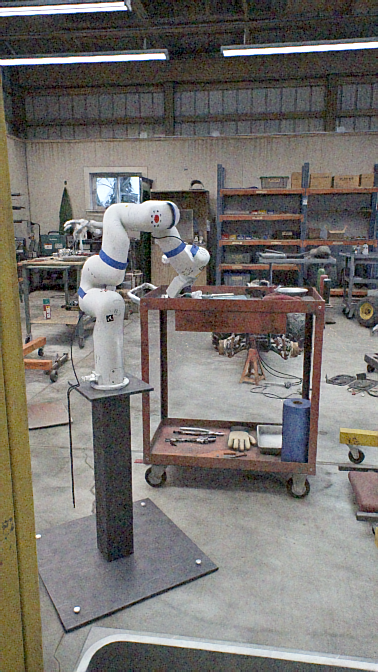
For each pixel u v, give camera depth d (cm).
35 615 33.7
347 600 164.7
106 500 175.4
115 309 163.3
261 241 805.3
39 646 34.5
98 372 168.7
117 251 162.3
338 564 181.5
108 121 868.5
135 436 288.2
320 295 223.8
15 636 30.5
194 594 167.0
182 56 834.5
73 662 142.1
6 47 837.0
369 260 609.5
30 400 346.5
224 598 165.2
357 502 221.0
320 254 592.0
